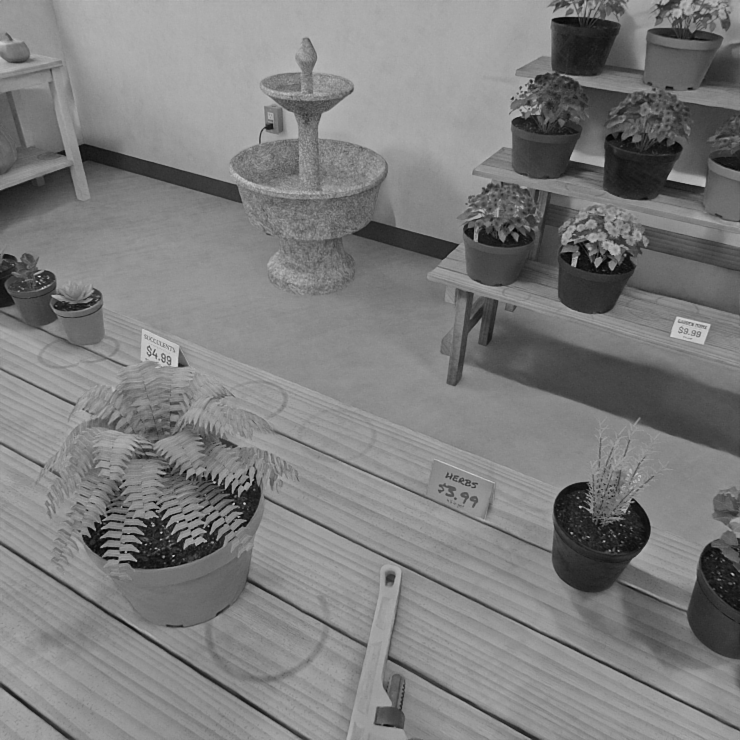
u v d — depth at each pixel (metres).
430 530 0.886
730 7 1.956
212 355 1.192
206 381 0.675
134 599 0.718
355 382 2.347
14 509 0.891
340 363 2.436
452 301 2.142
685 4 1.931
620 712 0.698
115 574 0.601
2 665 0.716
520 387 2.356
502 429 2.171
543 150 2.066
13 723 0.668
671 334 1.883
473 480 0.894
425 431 2.150
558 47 2.180
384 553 0.854
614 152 1.965
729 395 2.360
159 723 0.673
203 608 0.737
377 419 1.065
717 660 0.749
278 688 0.706
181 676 0.713
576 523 0.793
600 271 1.913
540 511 0.920
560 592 0.815
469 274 2.116
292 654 0.738
